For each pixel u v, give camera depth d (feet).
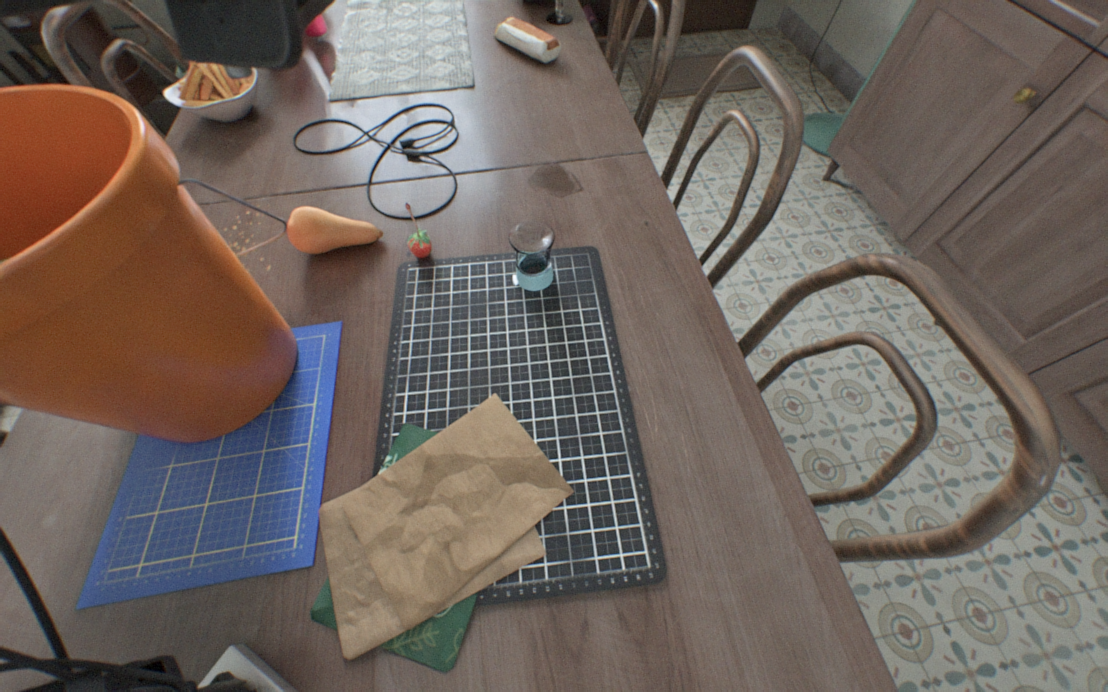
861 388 4.355
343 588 1.284
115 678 0.803
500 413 1.577
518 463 1.475
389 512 1.392
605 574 1.302
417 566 1.308
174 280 1.085
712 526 1.380
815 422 4.168
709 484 1.450
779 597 1.274
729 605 1.265
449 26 3.278
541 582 1.292
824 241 5.447
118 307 0.983
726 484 1.449
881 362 4.512
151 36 7.025
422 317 1.818
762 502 1.417
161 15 6.821
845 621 1.241
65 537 1.382
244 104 2.545
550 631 1.236
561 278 1.924
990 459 3.960
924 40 4.303
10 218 1.260
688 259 1.990
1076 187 3.333
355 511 1.394
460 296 1.875
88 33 5.590
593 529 1.369
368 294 1.900
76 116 1.164
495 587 1.287
